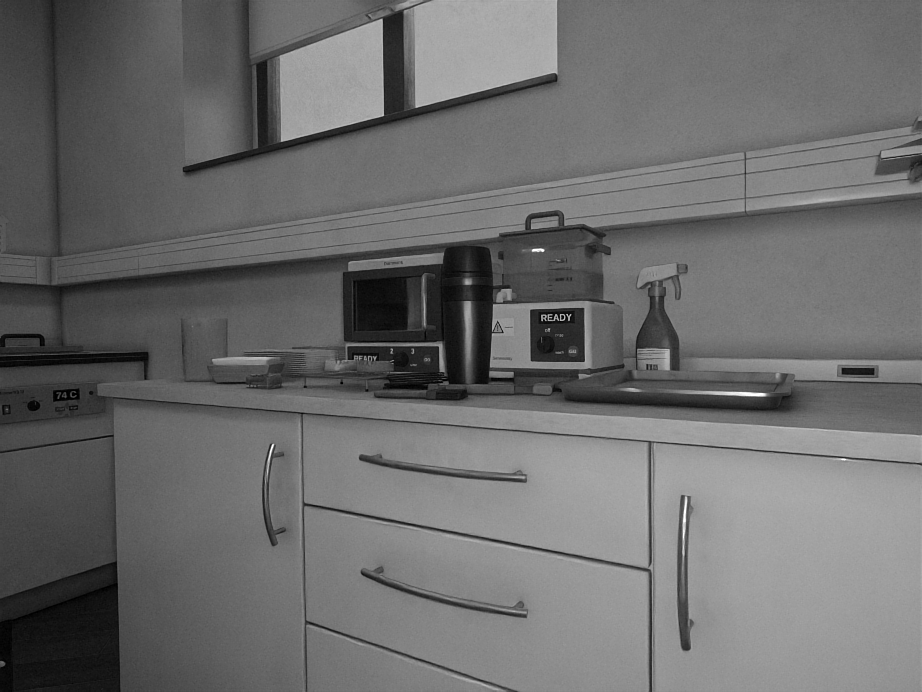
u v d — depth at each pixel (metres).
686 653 0.652
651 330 1.171
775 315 1.164
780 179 1.101
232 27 2.281
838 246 1.107
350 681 0.910
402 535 0.851
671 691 0.661
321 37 2.072
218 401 1.022
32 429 1.947
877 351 1.081
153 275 2.180
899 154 0.813
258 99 2.335
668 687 0.663
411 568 0.844
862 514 0.565
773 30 1.153
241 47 2.317
